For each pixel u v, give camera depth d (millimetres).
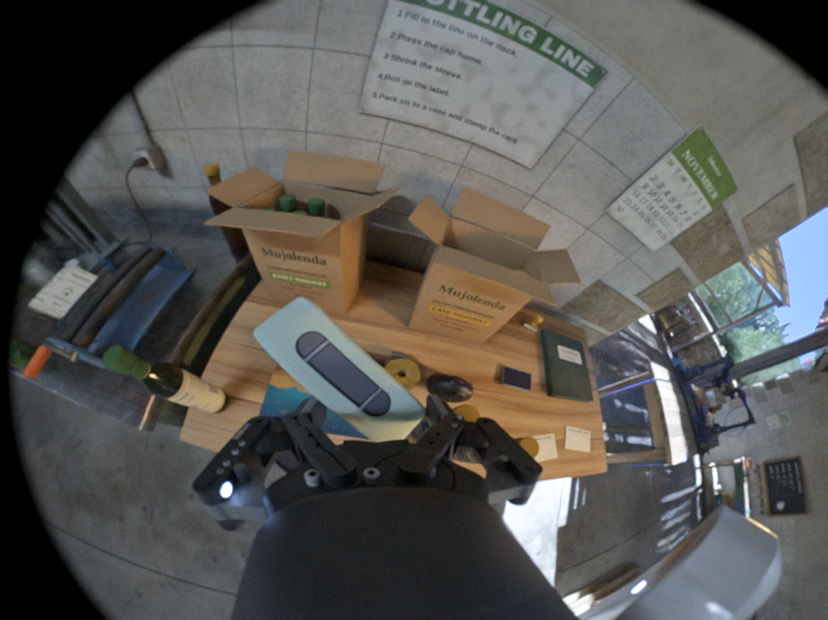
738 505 1733
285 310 105
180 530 367
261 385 364
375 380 131
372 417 127
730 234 377
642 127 211
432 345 598
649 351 3283
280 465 320
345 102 184
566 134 273
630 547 1455
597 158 314
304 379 105
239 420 313
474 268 328
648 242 509
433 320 552
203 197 264
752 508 1702
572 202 445
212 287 315
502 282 337
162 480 419
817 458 1061
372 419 127
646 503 1787
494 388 624
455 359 610
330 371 114
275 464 309
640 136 232
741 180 221
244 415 322
